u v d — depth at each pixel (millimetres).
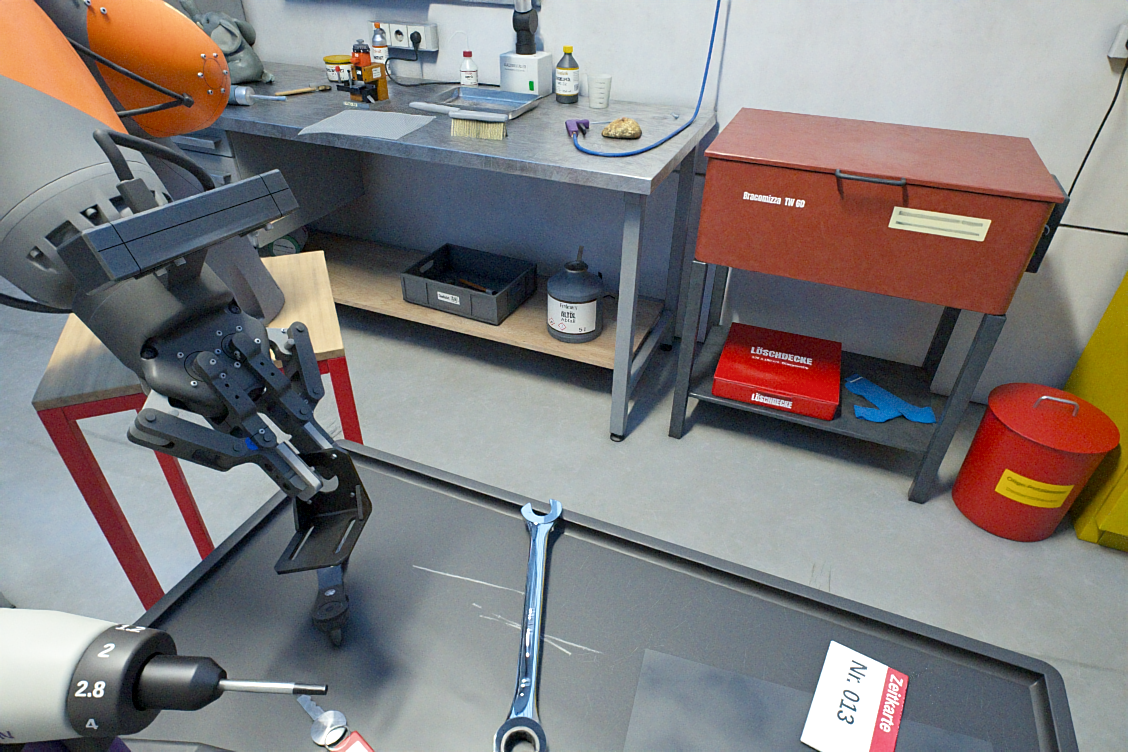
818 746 432
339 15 2494
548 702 459
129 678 281
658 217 2424
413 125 1911
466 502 614
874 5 1852
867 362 2218
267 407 435
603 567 555
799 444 2134
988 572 1725
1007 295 1546
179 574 1676
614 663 484
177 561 1709
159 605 504
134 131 849
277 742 434
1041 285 2057
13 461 2005
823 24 1921
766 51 2013
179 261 359
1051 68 1776
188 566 1697
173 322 382
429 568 551
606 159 1680
